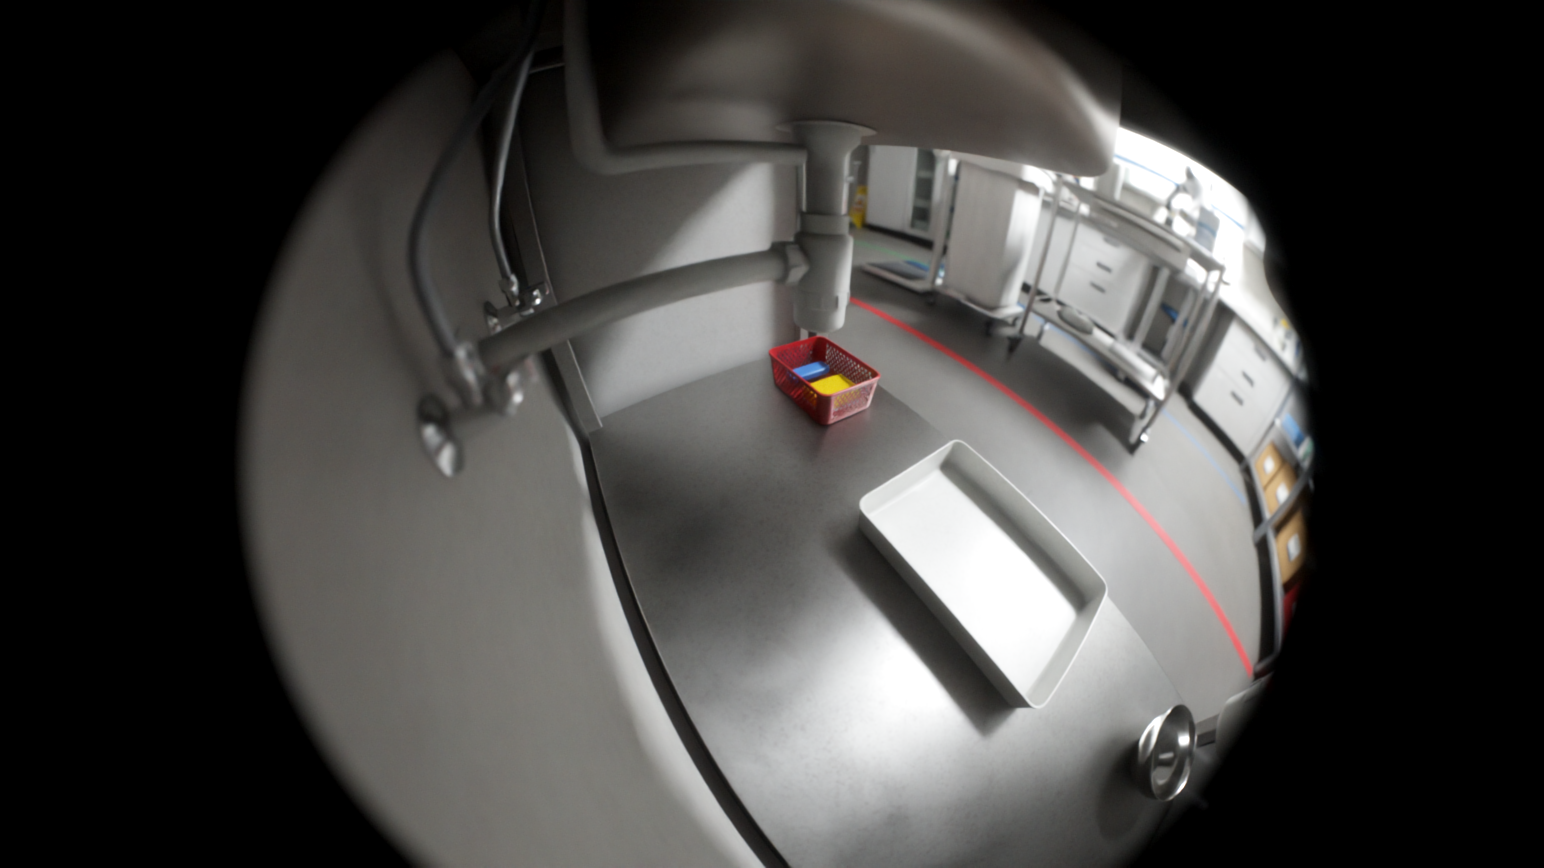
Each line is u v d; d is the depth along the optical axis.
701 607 0.386
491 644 0.109
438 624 0.079
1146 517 0.607
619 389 0.648
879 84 0.093
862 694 0.309
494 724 0.077
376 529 0.062
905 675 0.319
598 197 0.384
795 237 0.294
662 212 0.461
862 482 0.518
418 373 0.113
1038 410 0.950
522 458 0.268
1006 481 0.449
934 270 1.632
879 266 1.876
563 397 0.583
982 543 0.430
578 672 0.185
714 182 0.464
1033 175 0.765
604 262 0.468
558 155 0.297
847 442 0.579
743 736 0.280
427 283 0.082
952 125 0.135
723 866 0.133
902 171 2.584
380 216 0.056
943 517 0.465
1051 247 1.657
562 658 0.175
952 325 1.390
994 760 0.225
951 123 0.131
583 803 0.089
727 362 0.756
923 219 3.046
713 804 0.227
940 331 1.328
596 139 0.139
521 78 0.078
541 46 0.117
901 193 2.776
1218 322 0.754
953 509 0.474
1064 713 0.239
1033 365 1.180
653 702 0.299
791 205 0.564
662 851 0.102
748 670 0.334
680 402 0.666
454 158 0.064
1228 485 0.625
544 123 0.243
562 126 0.264
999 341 1.315
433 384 0.129
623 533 0.458
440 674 0.065
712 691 0.315
